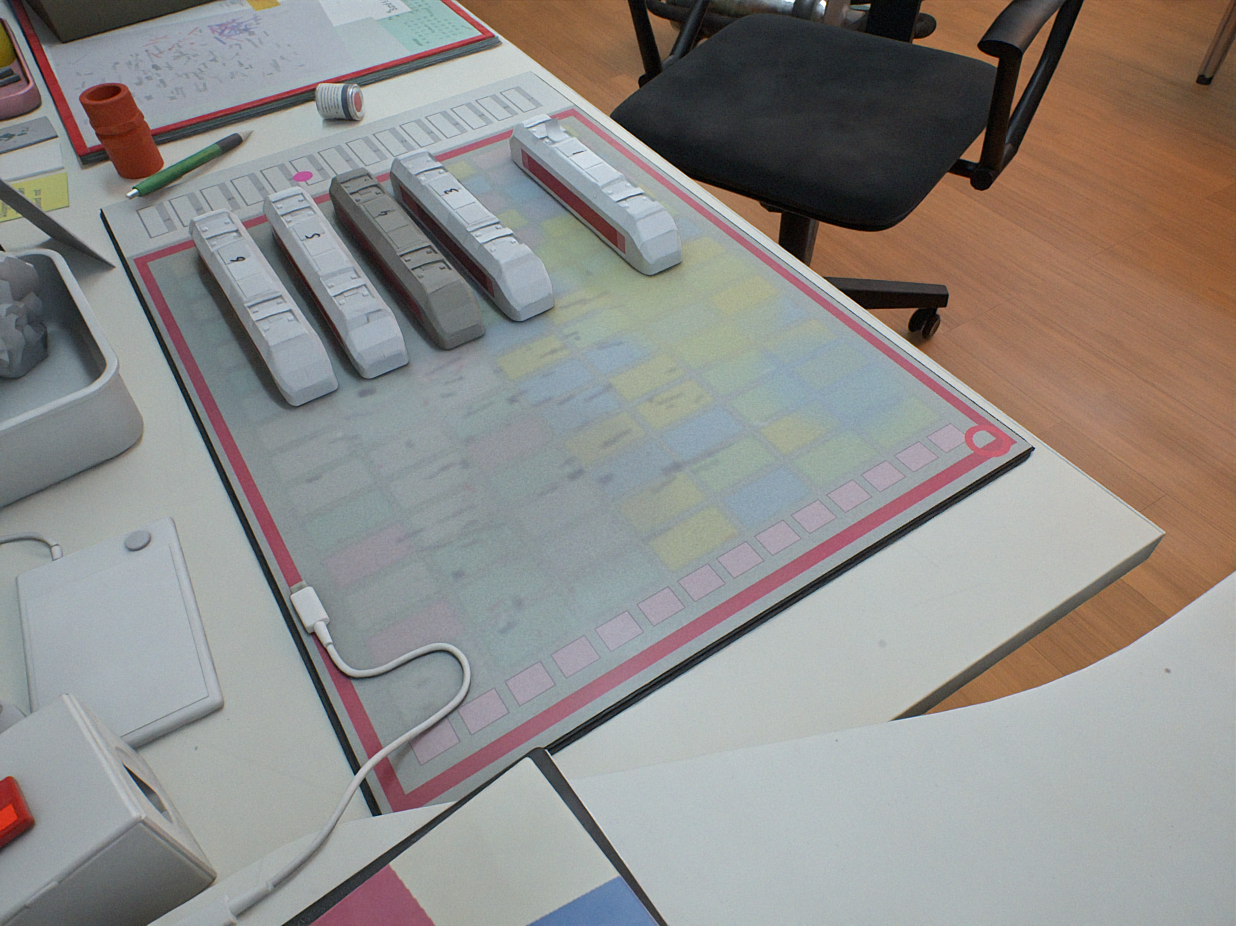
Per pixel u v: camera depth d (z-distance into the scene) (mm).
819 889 334
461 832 330
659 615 453
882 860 340
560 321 612
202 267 673
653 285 634
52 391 589
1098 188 1976
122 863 332
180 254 685
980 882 334
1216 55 2194
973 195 1982
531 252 606
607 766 407
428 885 319
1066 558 471
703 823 352
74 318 633
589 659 438
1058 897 329
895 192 1150
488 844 327
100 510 524
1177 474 1432
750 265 645
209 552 499
